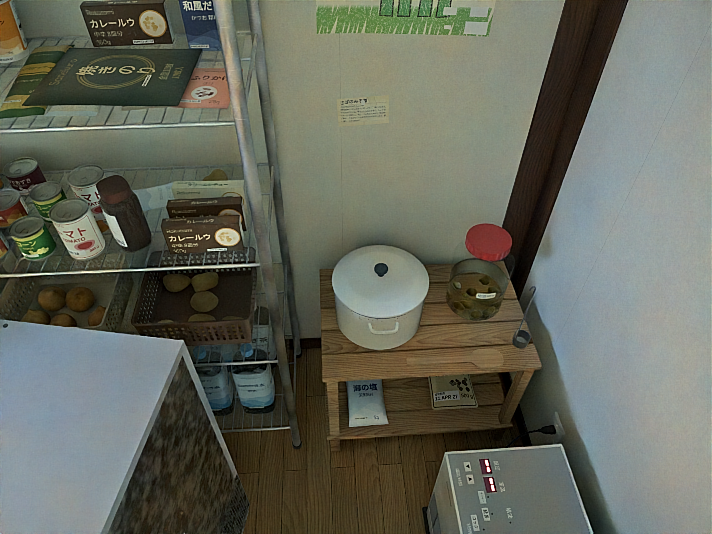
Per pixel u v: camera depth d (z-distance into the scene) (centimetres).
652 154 97.3
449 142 134.3
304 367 190.2
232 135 128.5
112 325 134.2
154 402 85.5
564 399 139.5
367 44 114.3
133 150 129.6
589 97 117.6
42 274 104.9
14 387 87.1
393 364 137.4
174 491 96.4
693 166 86.4
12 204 111.6
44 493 75.1
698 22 83.5
